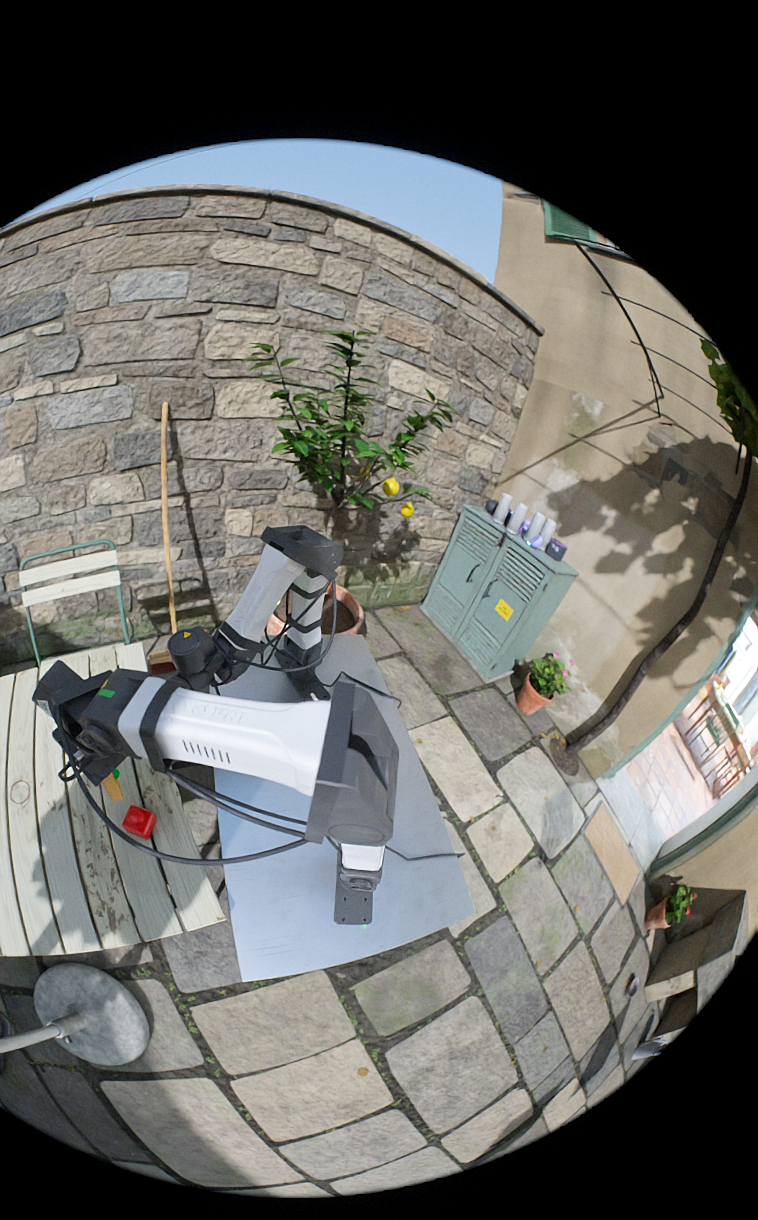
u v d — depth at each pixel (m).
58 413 0.826
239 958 0.408
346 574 2.110
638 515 1.030
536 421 1.428
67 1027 0.354
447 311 0.896
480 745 1.674
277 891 0.507
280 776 0.253
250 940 0.435
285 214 0.360
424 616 2.483
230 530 1.596
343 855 0.393
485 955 0.871
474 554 1.931
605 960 0.680
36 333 0.486
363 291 0.793
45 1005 0.450
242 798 0.627
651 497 0.900
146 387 0.928
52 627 1.533
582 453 1.228
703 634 0.775
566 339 0.813
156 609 1.769
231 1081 0.452
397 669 2.000
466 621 2.115
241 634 0.565
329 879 0.535
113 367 0.796
